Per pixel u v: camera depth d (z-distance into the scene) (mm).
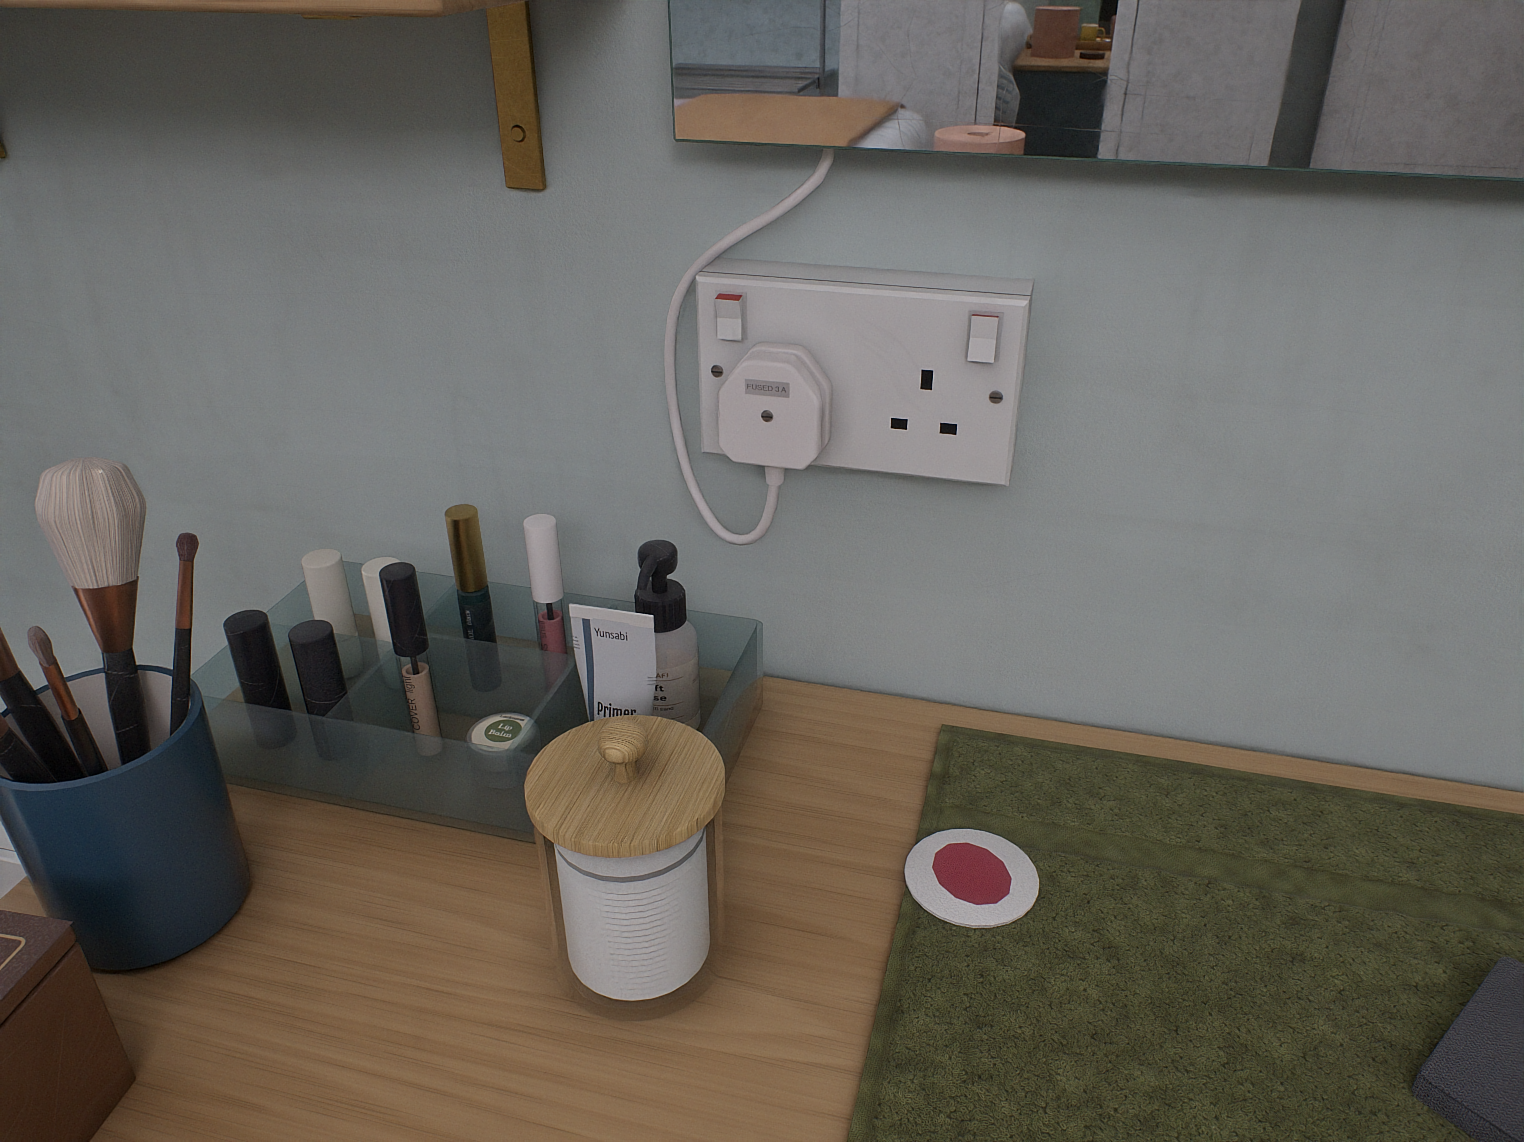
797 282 512
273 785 563
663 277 560
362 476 667
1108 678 604
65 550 440
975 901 486
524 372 605
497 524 658
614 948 436
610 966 441
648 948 436
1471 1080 404
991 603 600
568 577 664
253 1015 448
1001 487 568
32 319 673
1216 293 498
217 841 469
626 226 552
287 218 597
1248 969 460
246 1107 414
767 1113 412
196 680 789
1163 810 540
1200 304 502
